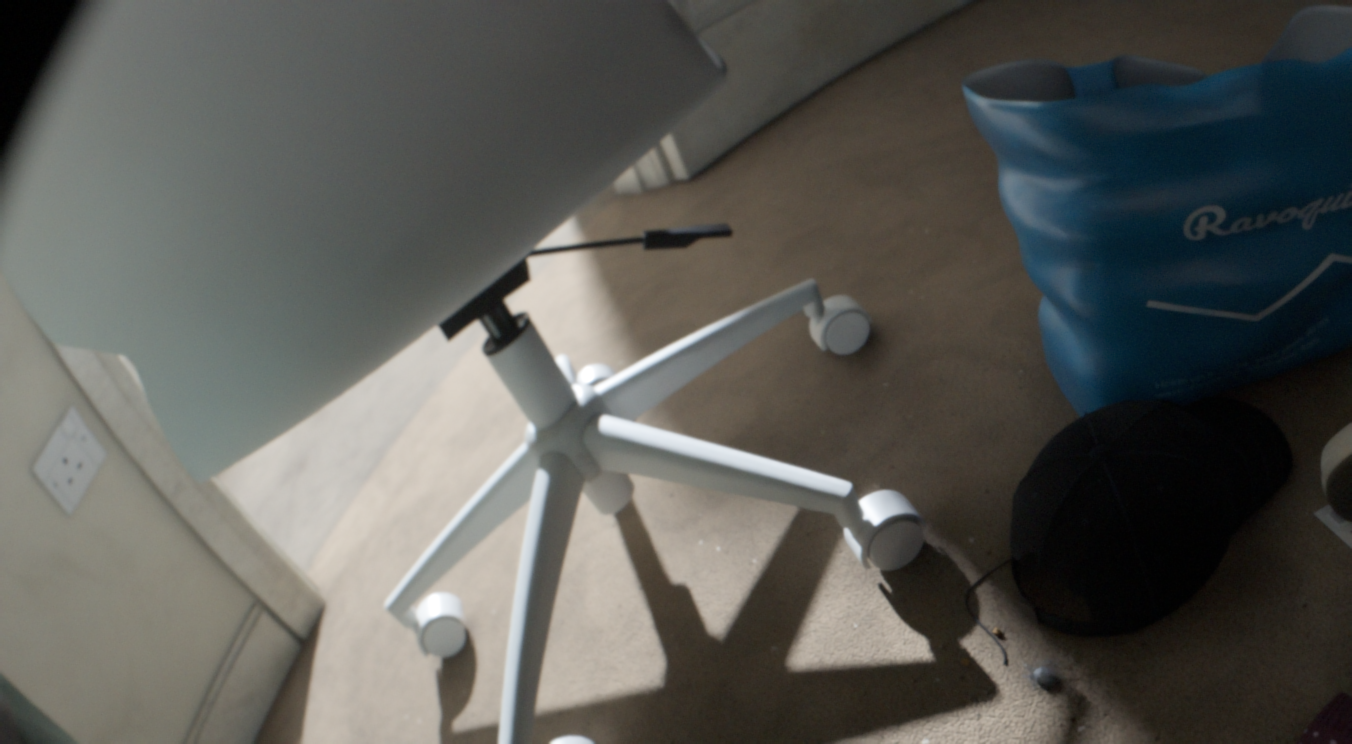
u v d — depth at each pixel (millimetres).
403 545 782
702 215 1109
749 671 666
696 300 971
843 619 689
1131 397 741
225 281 223
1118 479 620
